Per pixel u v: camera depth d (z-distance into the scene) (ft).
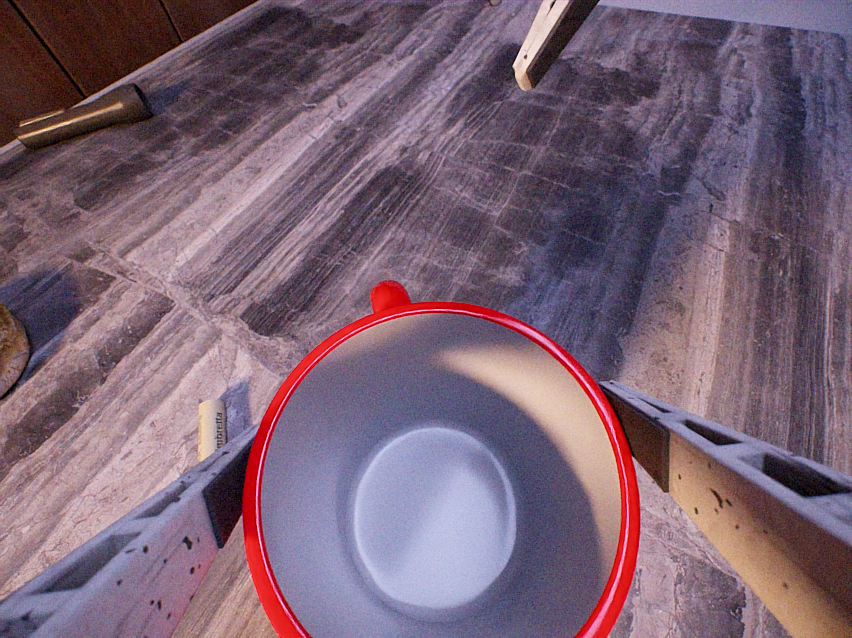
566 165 1.177
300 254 1.038
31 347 0.922
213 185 1.221
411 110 1.393
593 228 1.029
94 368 0.881
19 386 0.866
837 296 0.873
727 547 0.189
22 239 1.133
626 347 0.834
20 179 1.297
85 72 1.659
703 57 1.480
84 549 0.182
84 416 0.818
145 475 0.744
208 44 1.797
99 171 1.297
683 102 1.324
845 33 1.539
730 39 1.544
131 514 0.208
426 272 0.979
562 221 1.049
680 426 0.226
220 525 0.235
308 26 1.844
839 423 0.724
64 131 1.363
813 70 1.387
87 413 0.821
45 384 0.865
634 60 1.497
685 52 1.508
